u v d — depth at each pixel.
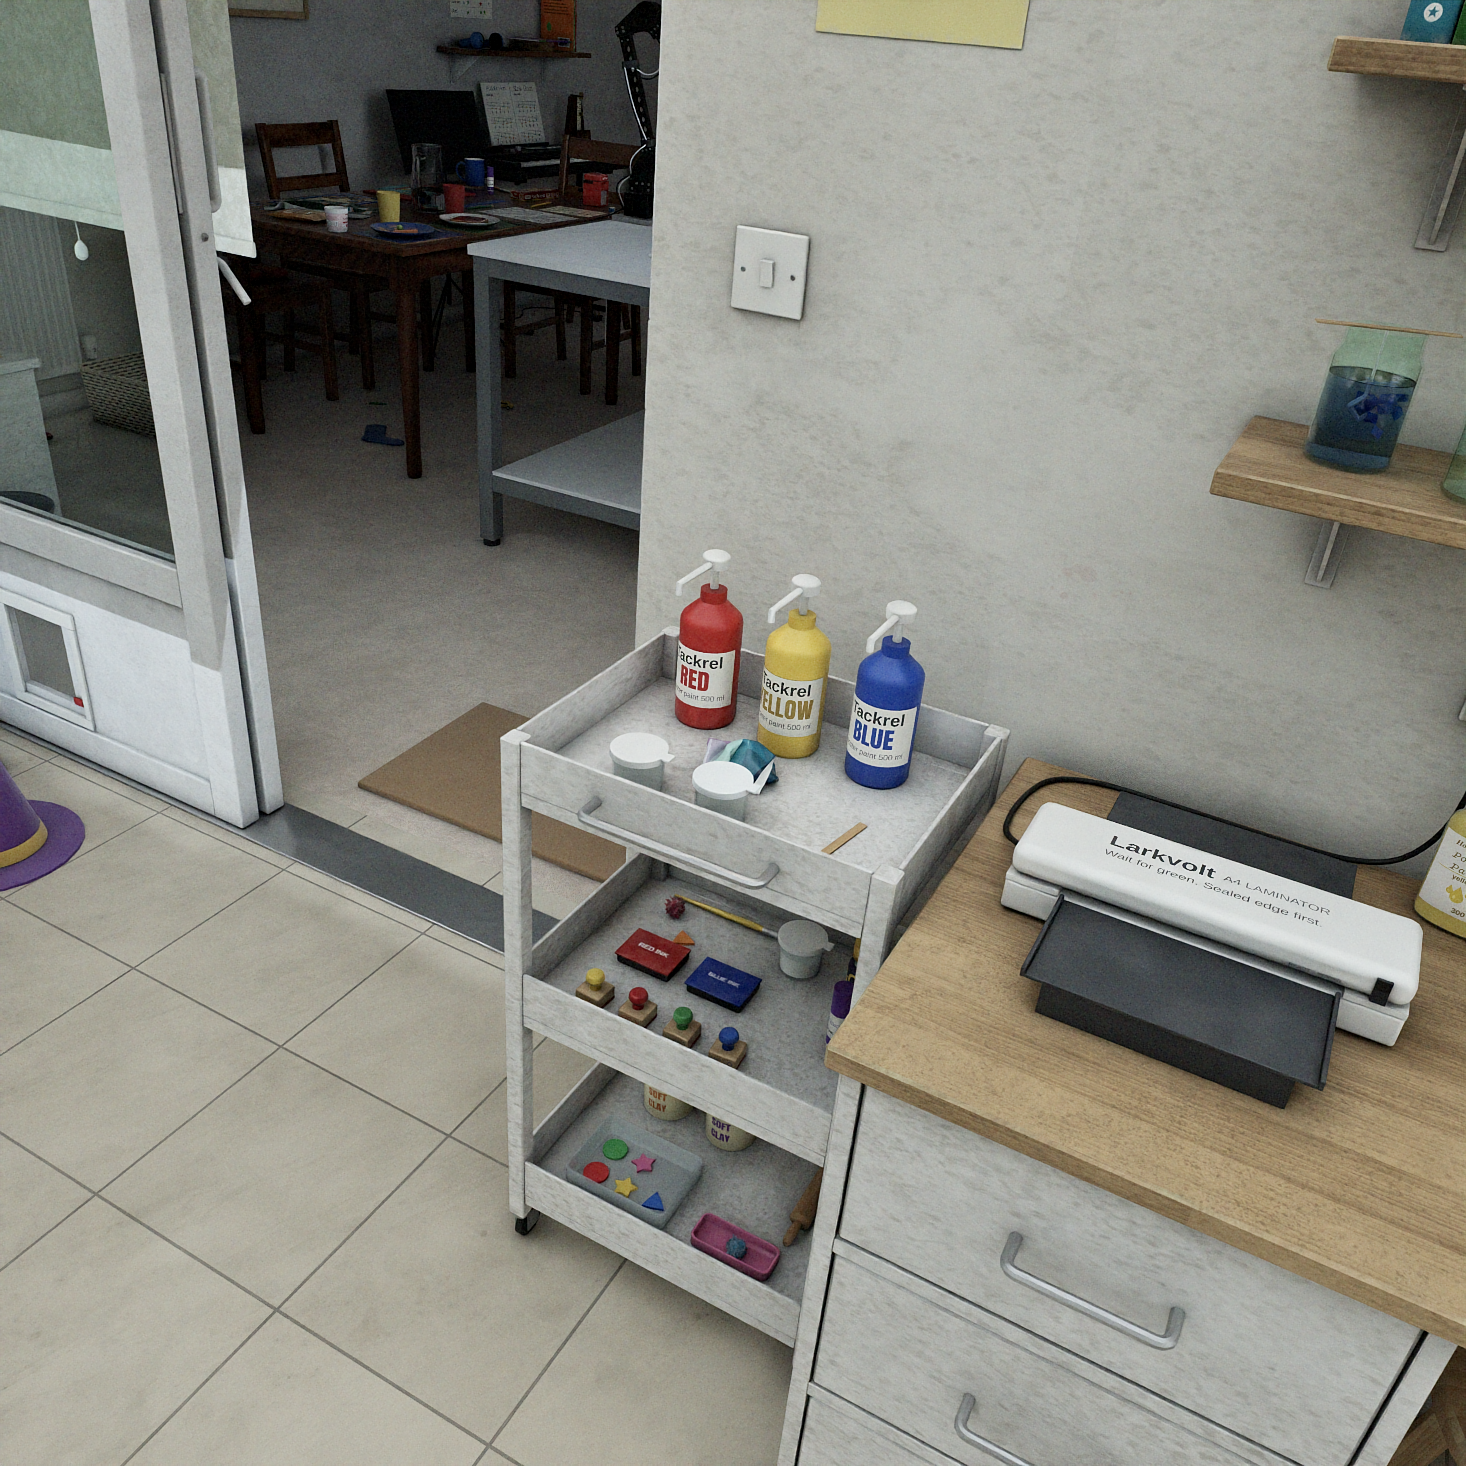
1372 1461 0.921
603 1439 1.452
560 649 3.192
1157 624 1.313
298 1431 1.433
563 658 3.150
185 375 1.991
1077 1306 0.948
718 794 1.244
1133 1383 1.009
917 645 1.460
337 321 5.542
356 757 2.678
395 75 5.412
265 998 2.032
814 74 1.249
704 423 1.474
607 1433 1.459
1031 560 1.350
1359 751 1.267
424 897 2.279
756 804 1.323
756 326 1.391
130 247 1.911
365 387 5.066
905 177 1.248
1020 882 1.140
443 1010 2.039
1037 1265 1.003
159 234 1.876
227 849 2.366
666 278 1.420
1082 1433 1.059
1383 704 1.237
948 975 1.078
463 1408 1.471
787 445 1.433
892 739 1.334
